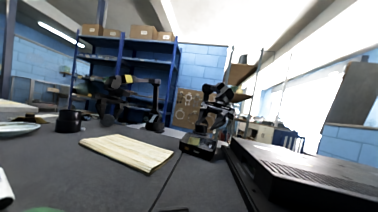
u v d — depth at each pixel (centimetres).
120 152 26.7
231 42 265.6
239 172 25.1
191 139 37.1
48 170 18.2
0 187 12.3
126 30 293.0
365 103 124.9
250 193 18.6
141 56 194.0
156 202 16.0
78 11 254.4
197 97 176.6
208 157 32.6
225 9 186.3
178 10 204.5
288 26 196.6
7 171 16.5
